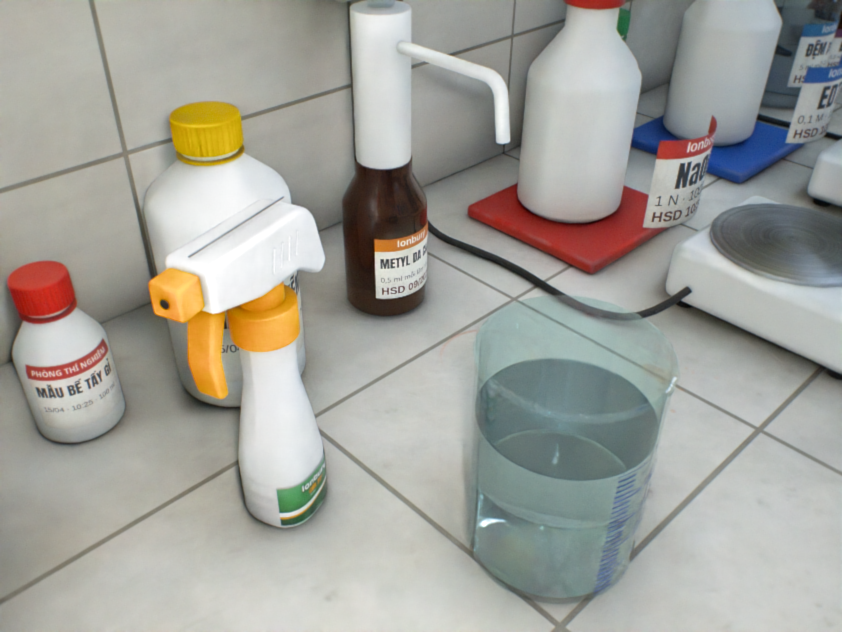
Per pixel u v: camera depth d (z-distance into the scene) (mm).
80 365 458
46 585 406
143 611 394
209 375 343
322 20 609
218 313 333
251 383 388
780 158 826
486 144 813
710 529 437
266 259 346
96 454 480
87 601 398
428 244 685
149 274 598
